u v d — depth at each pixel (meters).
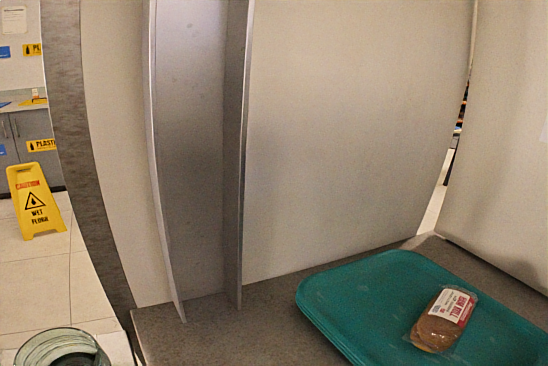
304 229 0.489
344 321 0.401
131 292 0.404
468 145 0.525
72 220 2.104
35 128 2.142
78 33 0.230
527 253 0.471
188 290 0.440
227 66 0.296
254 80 0.330
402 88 0.429
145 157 0.322
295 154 0.407
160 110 0.297
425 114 0.480
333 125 0.409
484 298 0.423
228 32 0.279
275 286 0.495
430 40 0.406
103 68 0.258
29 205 1.786
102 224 0.335
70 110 0.262
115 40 0.249
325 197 0.472
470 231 0.578
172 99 0.297
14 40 2.130
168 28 0.258
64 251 1.747
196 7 0.257
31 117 2.087
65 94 0.253
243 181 0.325
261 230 0.449
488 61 0.426
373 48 0.373
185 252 0.401
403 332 0.379
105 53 0.251
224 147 0.343
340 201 0.492
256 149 0.377
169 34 0.261
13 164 2.184
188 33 0.268
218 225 0.402
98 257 0.353
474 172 0.532
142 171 0.328
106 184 0.317
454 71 0.462
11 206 2.212
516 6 0.343
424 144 0.517
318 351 0.369
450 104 0.498
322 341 0.386
